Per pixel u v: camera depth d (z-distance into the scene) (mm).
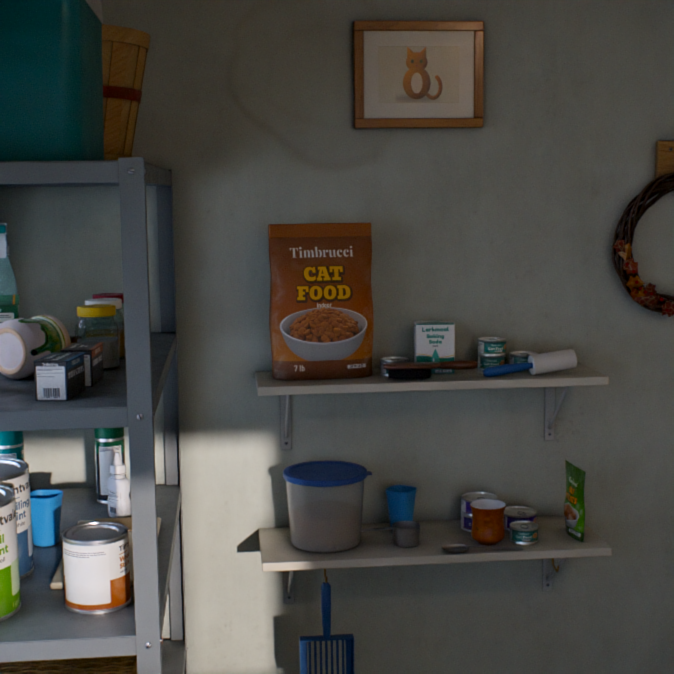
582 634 2807
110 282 2581
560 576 2781
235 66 2548
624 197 2677
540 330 2697
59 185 2513
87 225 2559
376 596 2740
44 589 1944
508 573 2767
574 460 2747
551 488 2750
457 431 2708
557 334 2703
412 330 2666
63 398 1743
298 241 2499
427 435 2702
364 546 2538
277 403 2655
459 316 2673
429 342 2555
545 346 2704
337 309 2494
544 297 2688
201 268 2597
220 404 2642
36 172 1634
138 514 1711
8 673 1990
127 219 1654
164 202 2549
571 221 2671
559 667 2812
